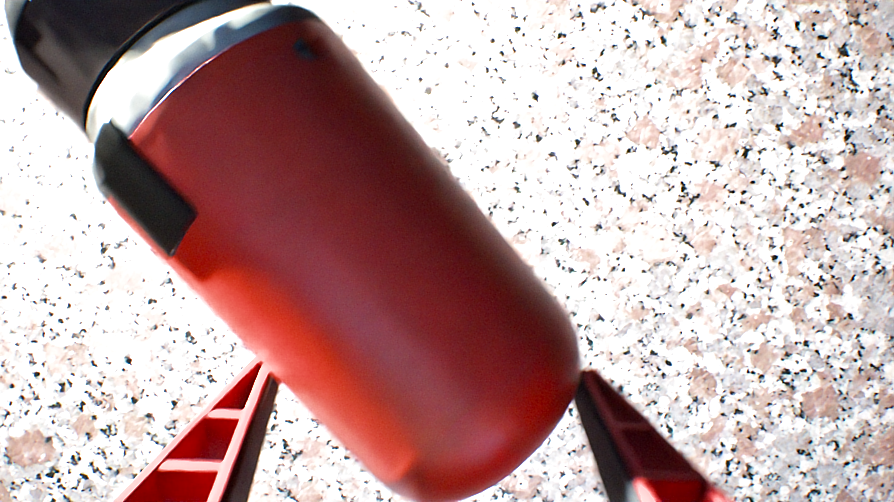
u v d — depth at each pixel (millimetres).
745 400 619
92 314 581
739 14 586
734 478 625
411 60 575
